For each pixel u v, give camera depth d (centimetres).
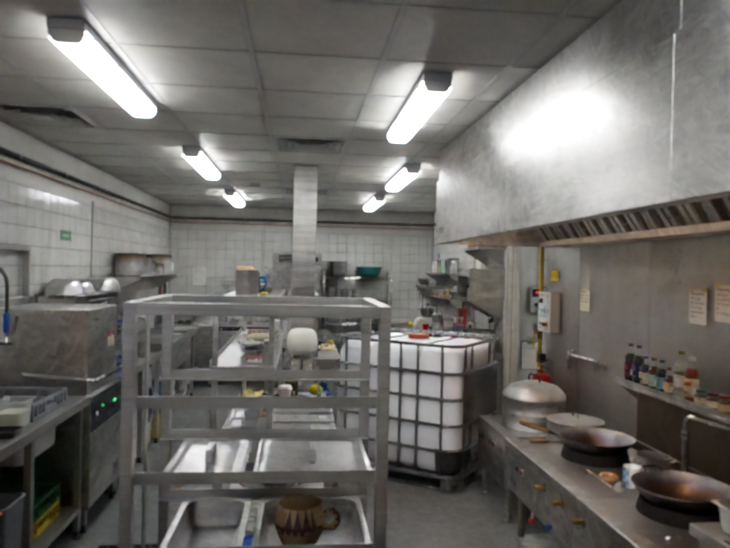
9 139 446.9
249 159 567.9
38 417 348.1
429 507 470.5
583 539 274.7
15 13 246.4
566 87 265.5
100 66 279.0
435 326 858.8
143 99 344.4
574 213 250.3
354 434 168.9
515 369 664.9
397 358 530.0
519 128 322.0
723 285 324.2
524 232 513.7
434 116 394.3
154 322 906.4
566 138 259.5
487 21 243.3
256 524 147.8
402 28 252.3
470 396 515.1
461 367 508.1
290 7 234.6
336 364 610.3
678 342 363.8
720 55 164.5
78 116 446.6
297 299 167.0
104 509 452.0
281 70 309.6
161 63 303.2
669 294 373.8
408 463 524.3
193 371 164.3
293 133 453.6
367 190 769.6
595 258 468.5
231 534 156.4
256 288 297.0
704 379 339.8
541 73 293.8
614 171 219.0
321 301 167.6
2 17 250.7
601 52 234.8
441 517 451.9
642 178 200.9
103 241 663.4
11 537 309.9
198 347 912.6
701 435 320.4
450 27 250.1
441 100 329.2
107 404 441.2
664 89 189.8
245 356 312.3
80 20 248.8
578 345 493.0
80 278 596.4
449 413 505.1
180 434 164.1
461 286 724.6
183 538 150.8
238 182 724.0
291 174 652.6
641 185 201.4
